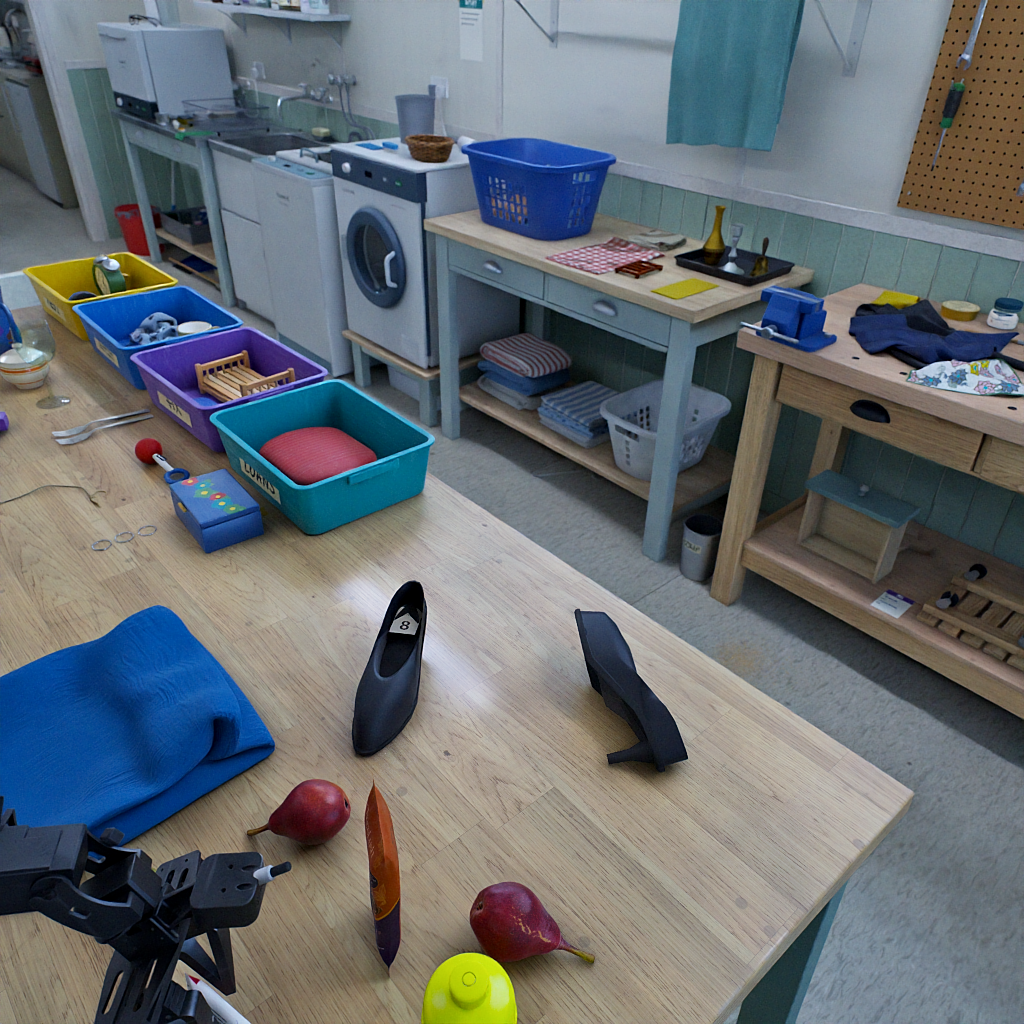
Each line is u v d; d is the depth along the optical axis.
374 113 4.066
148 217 5.360
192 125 4.678
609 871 0.894
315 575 1.319
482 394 3.448
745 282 2.466
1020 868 1.879
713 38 2.456
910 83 2.245
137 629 1.095
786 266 2.546
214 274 5.328
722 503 3.139
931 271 2.361
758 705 1.101
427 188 3.105
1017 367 1.964
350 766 1.004
